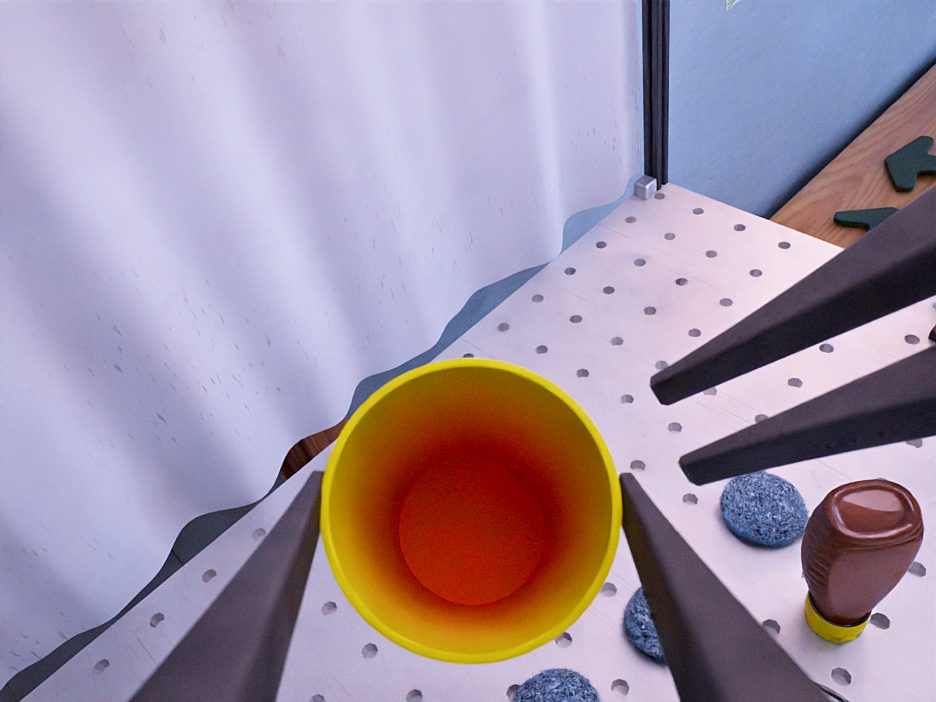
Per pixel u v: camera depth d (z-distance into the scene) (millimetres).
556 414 237
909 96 1737
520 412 260
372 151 651
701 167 1332
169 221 562
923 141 1604
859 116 1705
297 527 194
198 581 675
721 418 695
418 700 588
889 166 1575
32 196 481
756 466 226
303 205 648
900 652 542
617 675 564
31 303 530
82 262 519
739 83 1295
